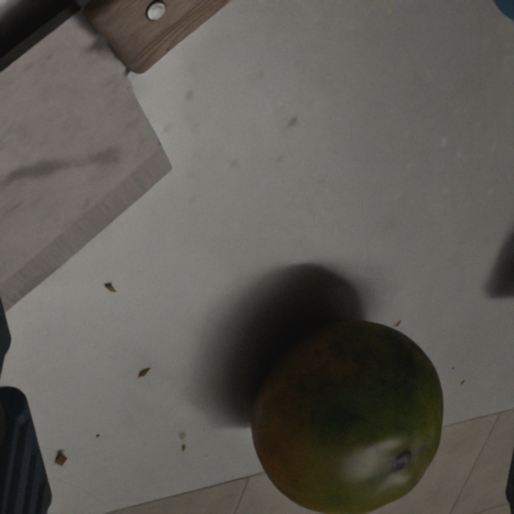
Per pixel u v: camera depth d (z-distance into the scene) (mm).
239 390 582
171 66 456
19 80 410
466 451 2748
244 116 489
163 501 2260
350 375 547
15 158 427
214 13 427
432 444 569
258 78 482
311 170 526
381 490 562
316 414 545
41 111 422
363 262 579
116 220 483
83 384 524
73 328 503
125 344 524
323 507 567
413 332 632
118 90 433
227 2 427
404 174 560
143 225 492
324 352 554
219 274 531
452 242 608
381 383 547
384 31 504
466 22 527
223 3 426
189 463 592
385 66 516
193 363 554
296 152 516
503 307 664
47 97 420
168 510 2283
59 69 416
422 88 535
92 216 461
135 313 517
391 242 582
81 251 482
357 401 544
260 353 575
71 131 433
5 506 136
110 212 465
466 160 578
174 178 487
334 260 567
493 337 675
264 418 559
